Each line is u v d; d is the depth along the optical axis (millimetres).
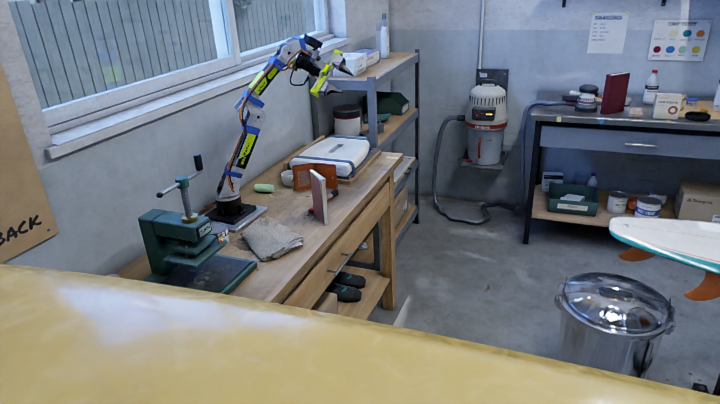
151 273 1546
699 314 2656
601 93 3345
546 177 3558
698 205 3010
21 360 326
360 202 2004
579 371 306
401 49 3736
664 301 2003
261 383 296
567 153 3603
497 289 2936
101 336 344
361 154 2266
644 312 1929
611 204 3239
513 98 3584
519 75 3506
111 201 1551
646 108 2983
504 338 2557
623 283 2091
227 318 358
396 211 3329
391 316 2756
